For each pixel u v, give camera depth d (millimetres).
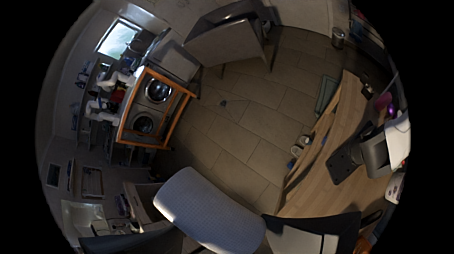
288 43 1037
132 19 750
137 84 904
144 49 1344
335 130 196
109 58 953
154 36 1308
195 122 1569
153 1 540
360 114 151
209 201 64
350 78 166
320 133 450
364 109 141
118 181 1233
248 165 1102
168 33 1057
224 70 1483
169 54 1275
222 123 1340
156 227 727
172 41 1177
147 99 1414
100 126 1355
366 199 95
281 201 361
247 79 1270
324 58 781
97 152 1290
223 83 1444
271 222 62
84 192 587
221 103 1413
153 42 1315
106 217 626
